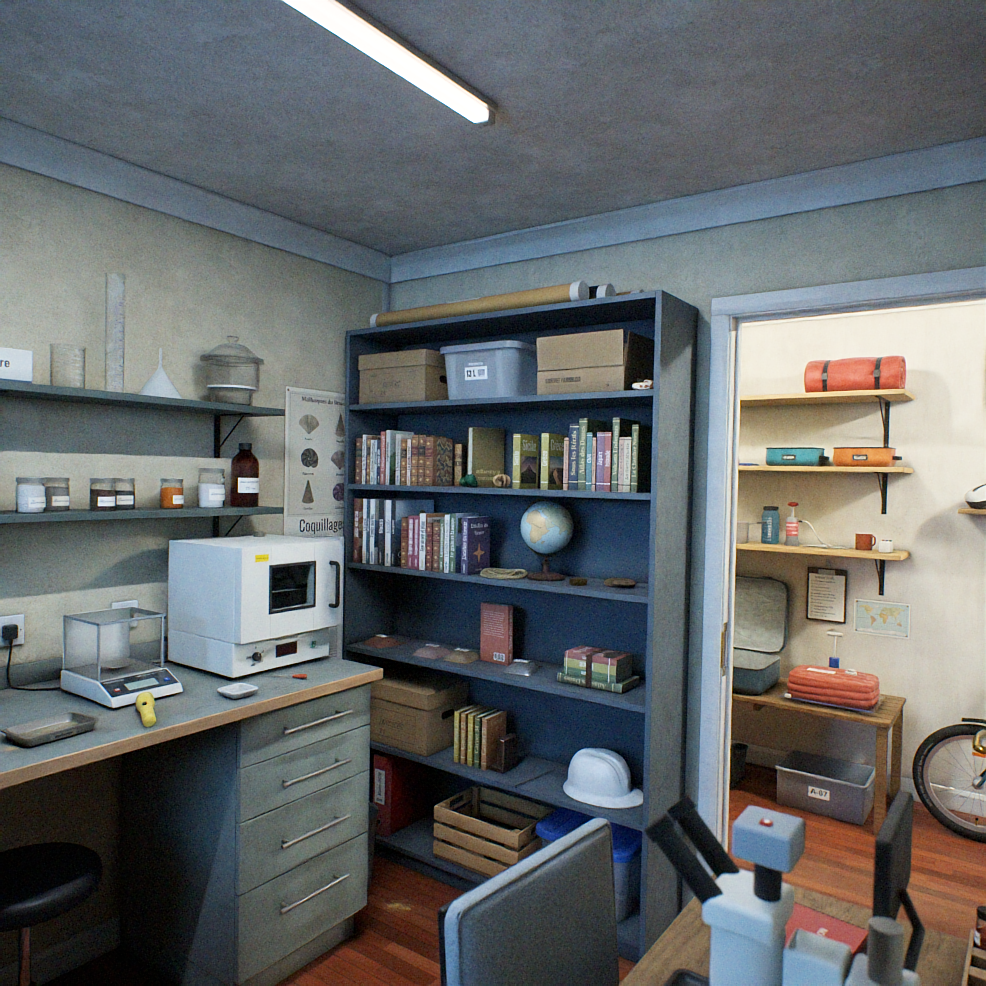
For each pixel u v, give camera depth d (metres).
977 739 1.478
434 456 2.915
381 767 3.069
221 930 2.149
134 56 1.733
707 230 2.565
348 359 3.124
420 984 2.308
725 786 2.586
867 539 3.728
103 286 2.368
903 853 0.943
